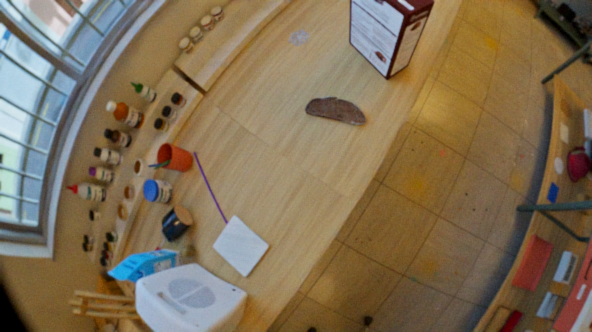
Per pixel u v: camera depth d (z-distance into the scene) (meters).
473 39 1.663
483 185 1.270
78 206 0.333
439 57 1.587
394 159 1.344
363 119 0.603
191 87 0.630
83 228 0.352
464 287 1.051
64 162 0.267
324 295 1.078
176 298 0.283
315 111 0.614
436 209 1.237
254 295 0.462
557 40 1.757
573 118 1.184
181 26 0.551
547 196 1.007
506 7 1.867
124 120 0.442
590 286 0.299
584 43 1.531
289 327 0.992
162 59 0.549
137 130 0.515
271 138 0.606
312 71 0.673
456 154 1.344
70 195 0.297
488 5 1.849
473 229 1.180
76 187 0.301
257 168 0.579
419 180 1.298
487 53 1.616
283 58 0.692
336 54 0.692
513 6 1.889
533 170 1.281
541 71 1.578
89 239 0.349
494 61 1.590
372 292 1.081
